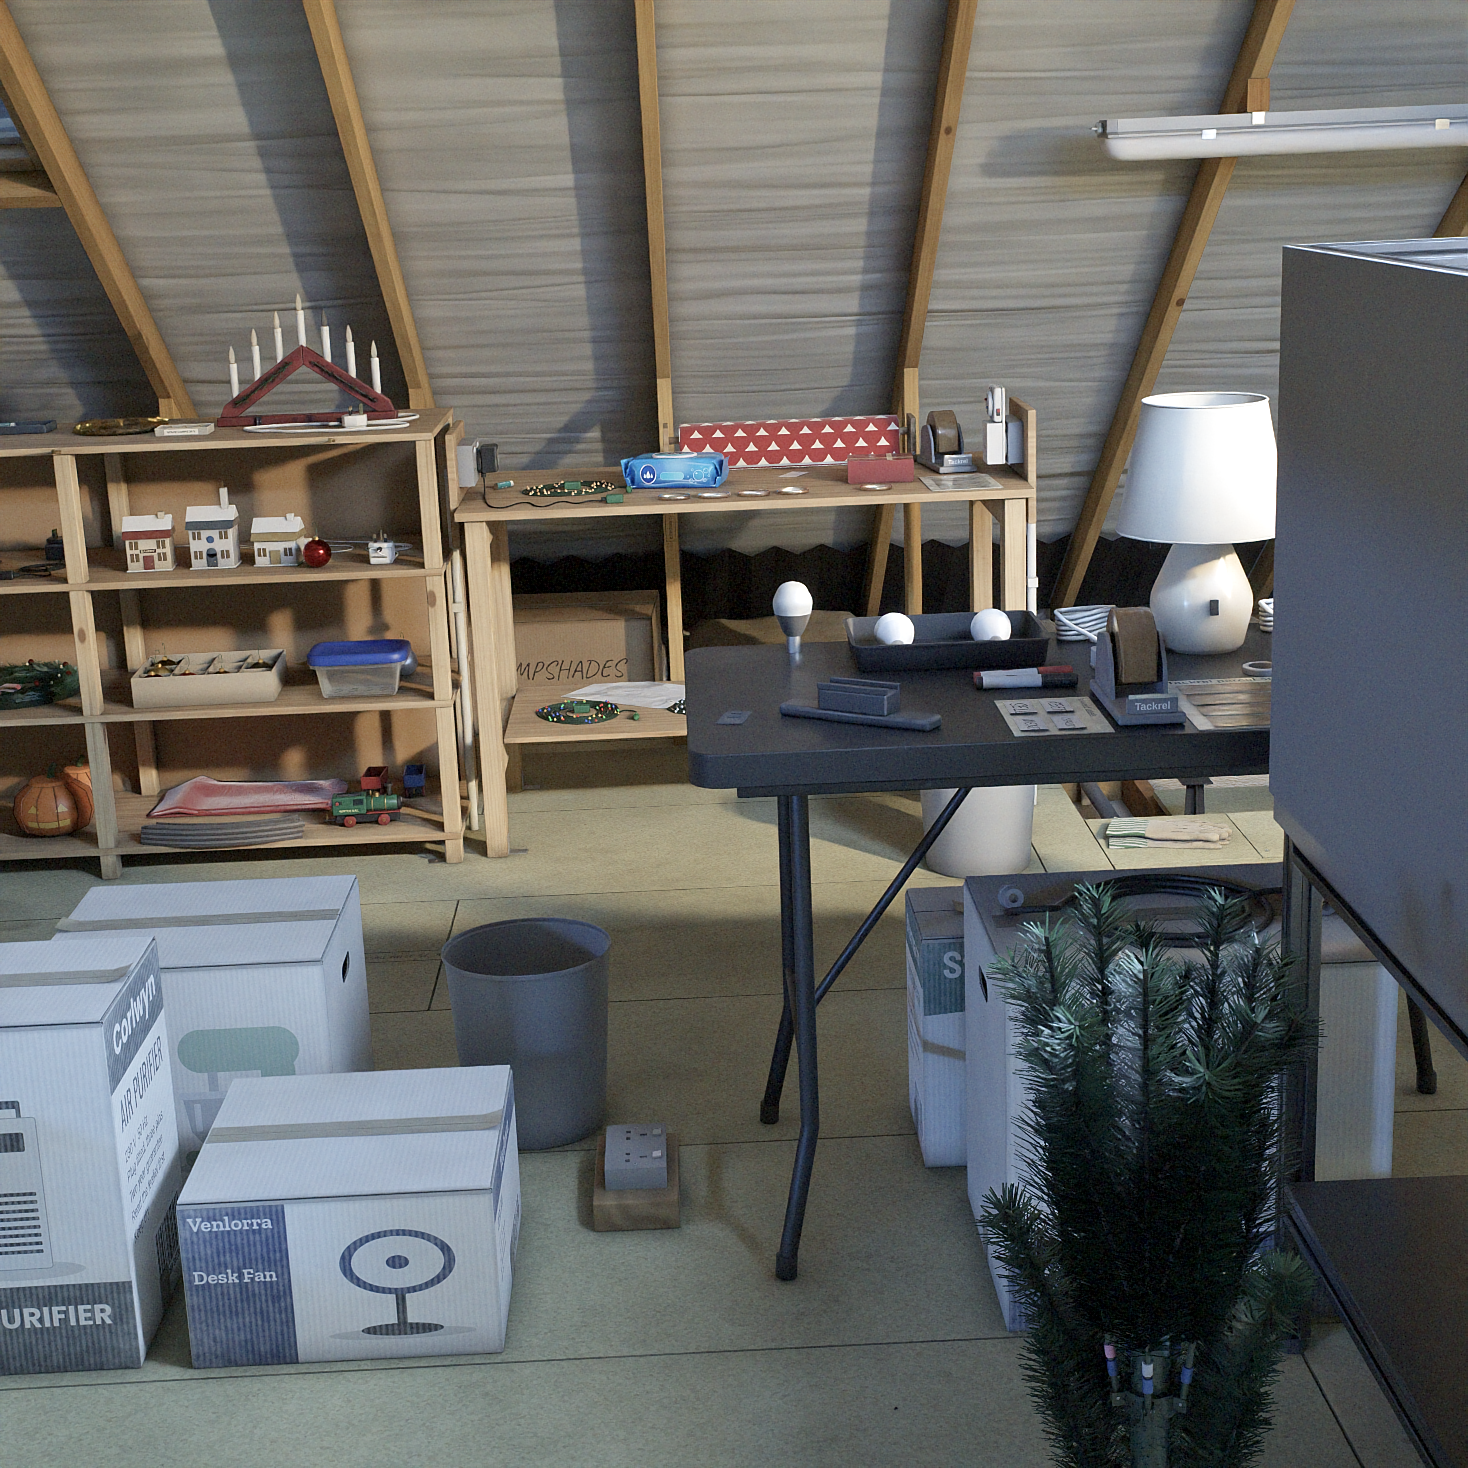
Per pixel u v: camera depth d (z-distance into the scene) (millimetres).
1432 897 2042
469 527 4607
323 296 5160
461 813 4878
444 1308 2797
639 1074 3641
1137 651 2838
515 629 5734
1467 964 1957
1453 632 1955
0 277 5020
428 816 4865
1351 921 2355
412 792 4996
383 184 4759
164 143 4585
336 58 4210
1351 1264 2486
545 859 4765
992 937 2822
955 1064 3229
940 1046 3222
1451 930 1995
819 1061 3664
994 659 3111
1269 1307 1744
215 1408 2719
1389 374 2100
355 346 5376
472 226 4916
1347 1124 2757
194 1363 2806
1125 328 5475
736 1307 2902
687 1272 2997
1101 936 1826
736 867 4662
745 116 4591
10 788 5150
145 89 4418
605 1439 2619
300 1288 2784
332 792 5043
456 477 4674
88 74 4369
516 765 5256
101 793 4700
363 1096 3037
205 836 4712
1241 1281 1828
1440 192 4985
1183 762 2748
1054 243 5097
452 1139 2893
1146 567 6762
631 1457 2581
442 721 4682
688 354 5487
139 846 4734
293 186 4747
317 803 4958
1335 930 2801
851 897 4450
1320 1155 2767
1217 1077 1656
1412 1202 2623
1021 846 4541
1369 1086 2745
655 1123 3275
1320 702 2377
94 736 4669
